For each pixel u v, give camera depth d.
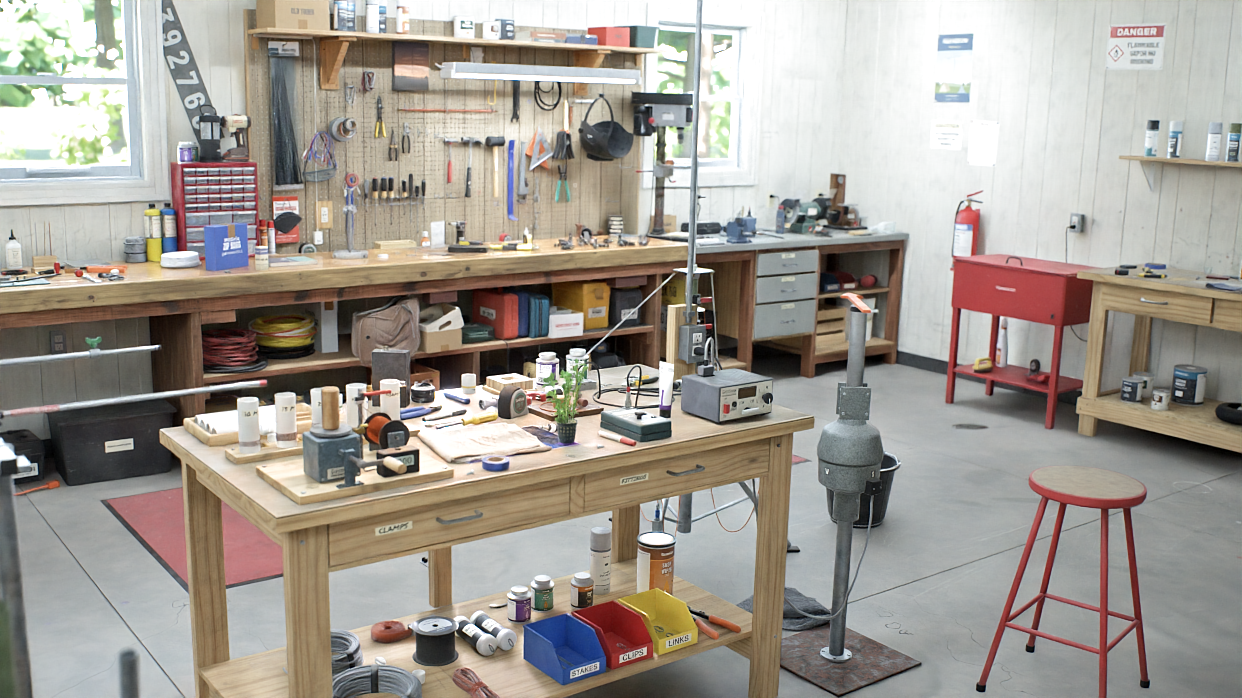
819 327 7.961
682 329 3.688
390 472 2.678
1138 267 6.601
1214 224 6.432
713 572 4.514
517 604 3.497
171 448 3.013
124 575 4.328
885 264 8.307
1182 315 5.990
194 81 5.789
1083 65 6.953
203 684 3.197
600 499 3.023
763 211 8.203
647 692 3.576
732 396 3.276
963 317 7.829
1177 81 6.511
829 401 7.192
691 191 3.619
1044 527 5.080
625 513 3.986
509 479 2.796
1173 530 5.070
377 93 6.348
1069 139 7.079
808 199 8.442
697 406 3.323
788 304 7.525
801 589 4.372
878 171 8.270
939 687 3.642
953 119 7.727
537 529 4.924
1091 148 6.971
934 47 7.784
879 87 8.184
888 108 8.141
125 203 5.702
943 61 7.738
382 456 2.666
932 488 5.578
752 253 7.291
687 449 3.116
